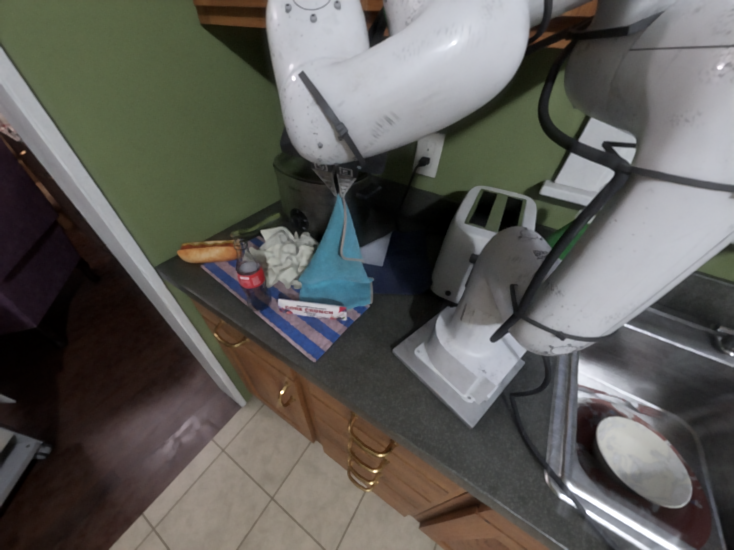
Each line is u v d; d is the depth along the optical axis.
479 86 0.165
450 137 0.706
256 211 0.896
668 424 0.629
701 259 0.165
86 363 1.441
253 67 0.696
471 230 0.509
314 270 0.573
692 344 0.564
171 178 0.639
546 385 0.374
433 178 0.795
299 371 0.516
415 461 0.527
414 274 0.692
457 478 0.393
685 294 0.610
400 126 0.186
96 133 0.501
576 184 0.605
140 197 0.601
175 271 0.672
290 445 1.198
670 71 0.140
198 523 1.004
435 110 0.176
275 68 0.190
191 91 0.602
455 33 0.145
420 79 0.157
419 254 0.749
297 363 0.504
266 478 1.109
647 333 0.583
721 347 0.549
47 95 0.436
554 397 0.471
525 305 0.234
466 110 0.183
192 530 0.990
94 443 1.177
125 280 1.894
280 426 1.252
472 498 0.530
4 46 0.386
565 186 0.616
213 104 0.651
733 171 0.129
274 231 0.739
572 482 0.384
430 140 0.725
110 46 0.472
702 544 0.467
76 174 0.495
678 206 0.145
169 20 0.523
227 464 1.139
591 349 0.669
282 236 0.690
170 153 0.616
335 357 0.516
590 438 0.597
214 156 0.704
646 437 0.560
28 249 1.334
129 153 0.554
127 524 0.995
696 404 0.605
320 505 1.053
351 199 0.704
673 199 0.145
